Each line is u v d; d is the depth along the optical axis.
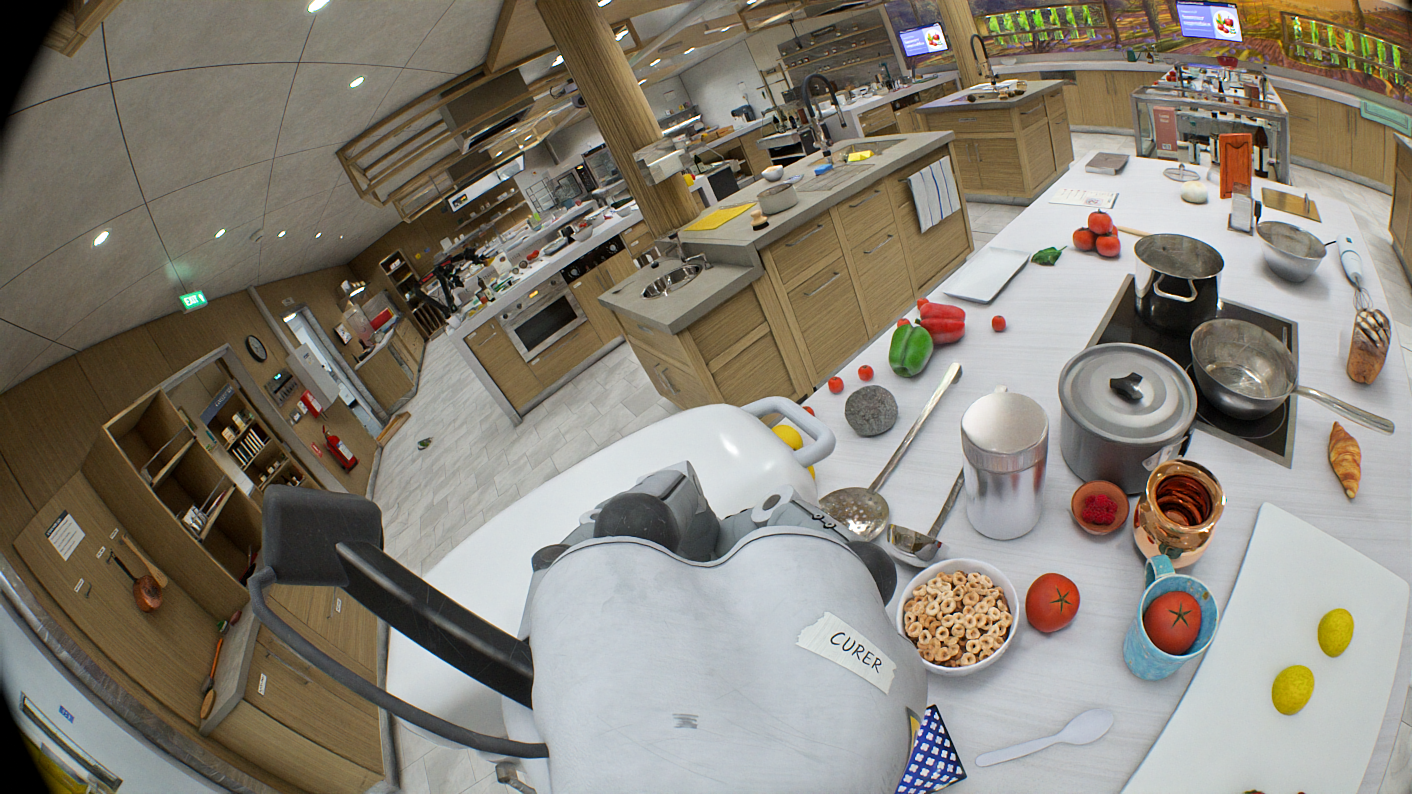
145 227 0.837
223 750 0.787
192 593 1.119
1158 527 0.372
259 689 0.985
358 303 7.238
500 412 4.009
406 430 4.993
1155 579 0.335
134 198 0.641
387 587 0.070
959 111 3.072
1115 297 0.757
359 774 1.219
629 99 2.142
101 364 0.924
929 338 0.814
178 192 0.925
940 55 5.361
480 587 0.285
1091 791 0.270
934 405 0.739
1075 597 0.397
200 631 1.065
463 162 5.383
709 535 0.162
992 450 0.455
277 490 0.061
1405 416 0.215
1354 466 0.255
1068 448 0.541
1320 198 0.608
